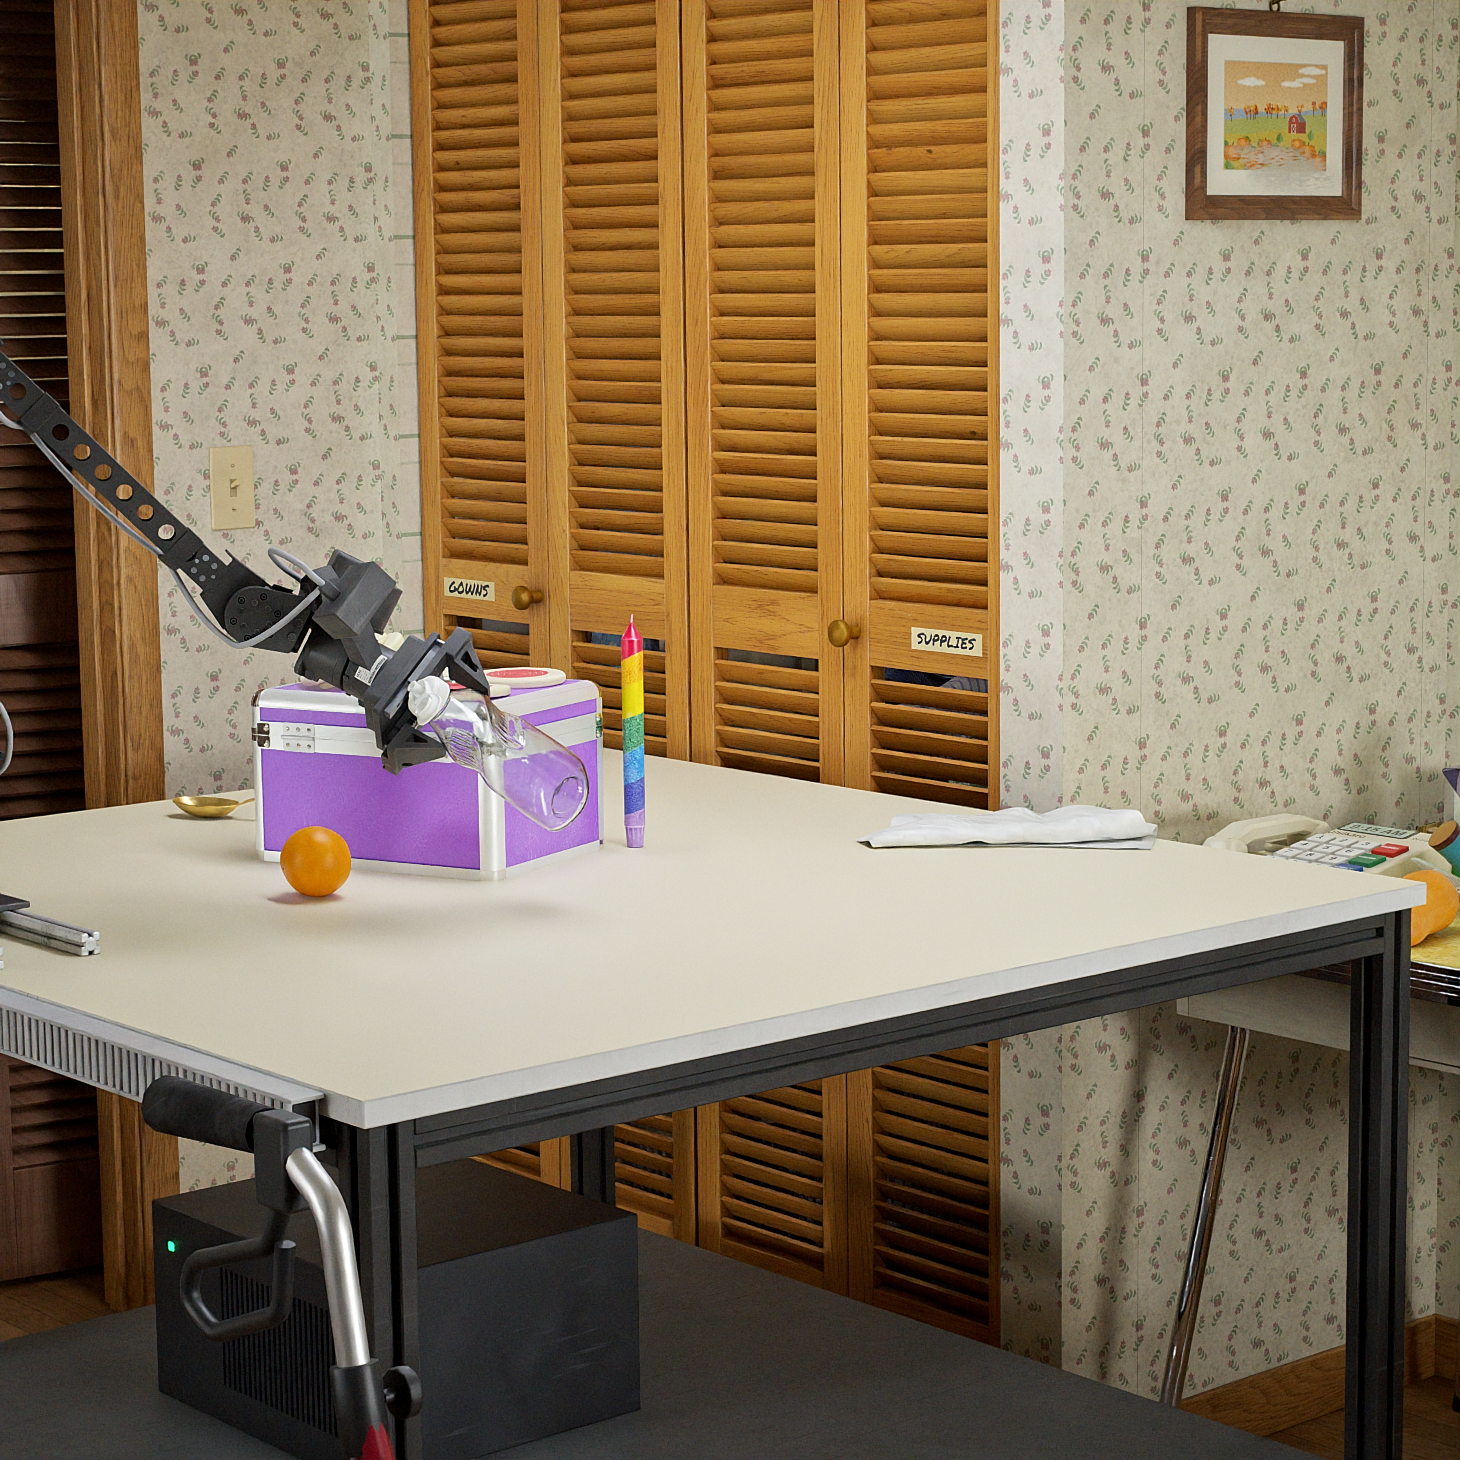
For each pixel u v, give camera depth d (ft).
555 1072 8.408
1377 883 10.679
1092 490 12.245
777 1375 11.913
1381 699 13.474
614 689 14.496
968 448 12.671
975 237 12.573
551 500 14.679
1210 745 12.816
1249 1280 13.289
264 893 10.742
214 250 14.806
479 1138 8.311
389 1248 8.202
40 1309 15.254
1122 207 12.202
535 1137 8.428
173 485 14.787
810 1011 8.964
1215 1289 13.156
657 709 14.336
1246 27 12.486
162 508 10.156
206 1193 11.791
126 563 14.618
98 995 9.244
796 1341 12.288
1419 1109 13.909
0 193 14.986
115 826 12.090
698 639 13.992
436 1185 11.858
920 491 12.885
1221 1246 13.154
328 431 15.294
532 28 14.446
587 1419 11.416
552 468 14.650
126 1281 15.178
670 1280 13.050
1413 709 13.617
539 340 14.630
